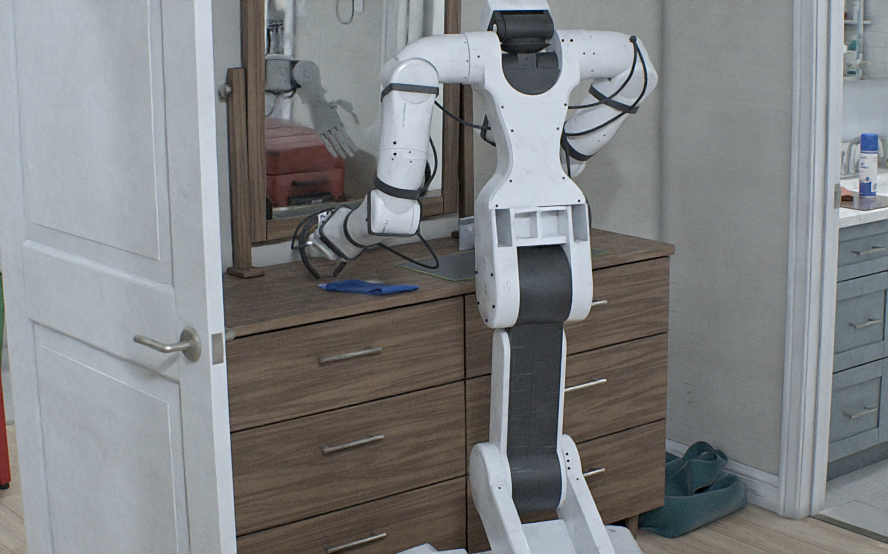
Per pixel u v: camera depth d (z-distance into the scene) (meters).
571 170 3.180
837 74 4.091
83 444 3.157
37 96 3.087
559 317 2.960
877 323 4.503
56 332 3.198
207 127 2.605
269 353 3.245
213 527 2.765
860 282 4.405
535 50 2.920
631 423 3.959
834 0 4.020
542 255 2.942
